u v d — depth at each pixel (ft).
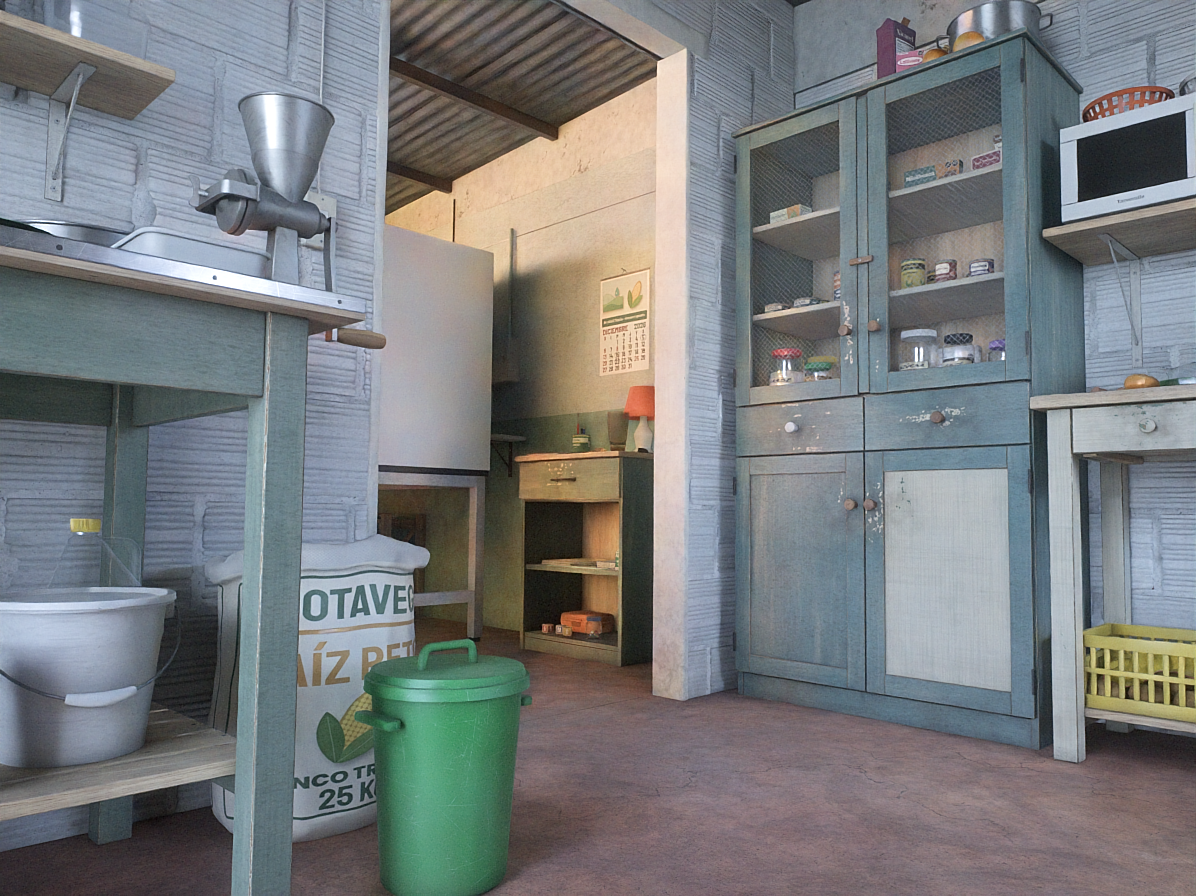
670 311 9.199
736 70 9.883
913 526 7.871
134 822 5.240
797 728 7.730
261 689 3.596
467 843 4.221
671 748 7.032
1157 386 6.649
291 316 3.746
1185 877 4.605
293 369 3.743
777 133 9.090
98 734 3.619
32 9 5.026
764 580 8.947
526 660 11.108
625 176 12.697
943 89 7.905
